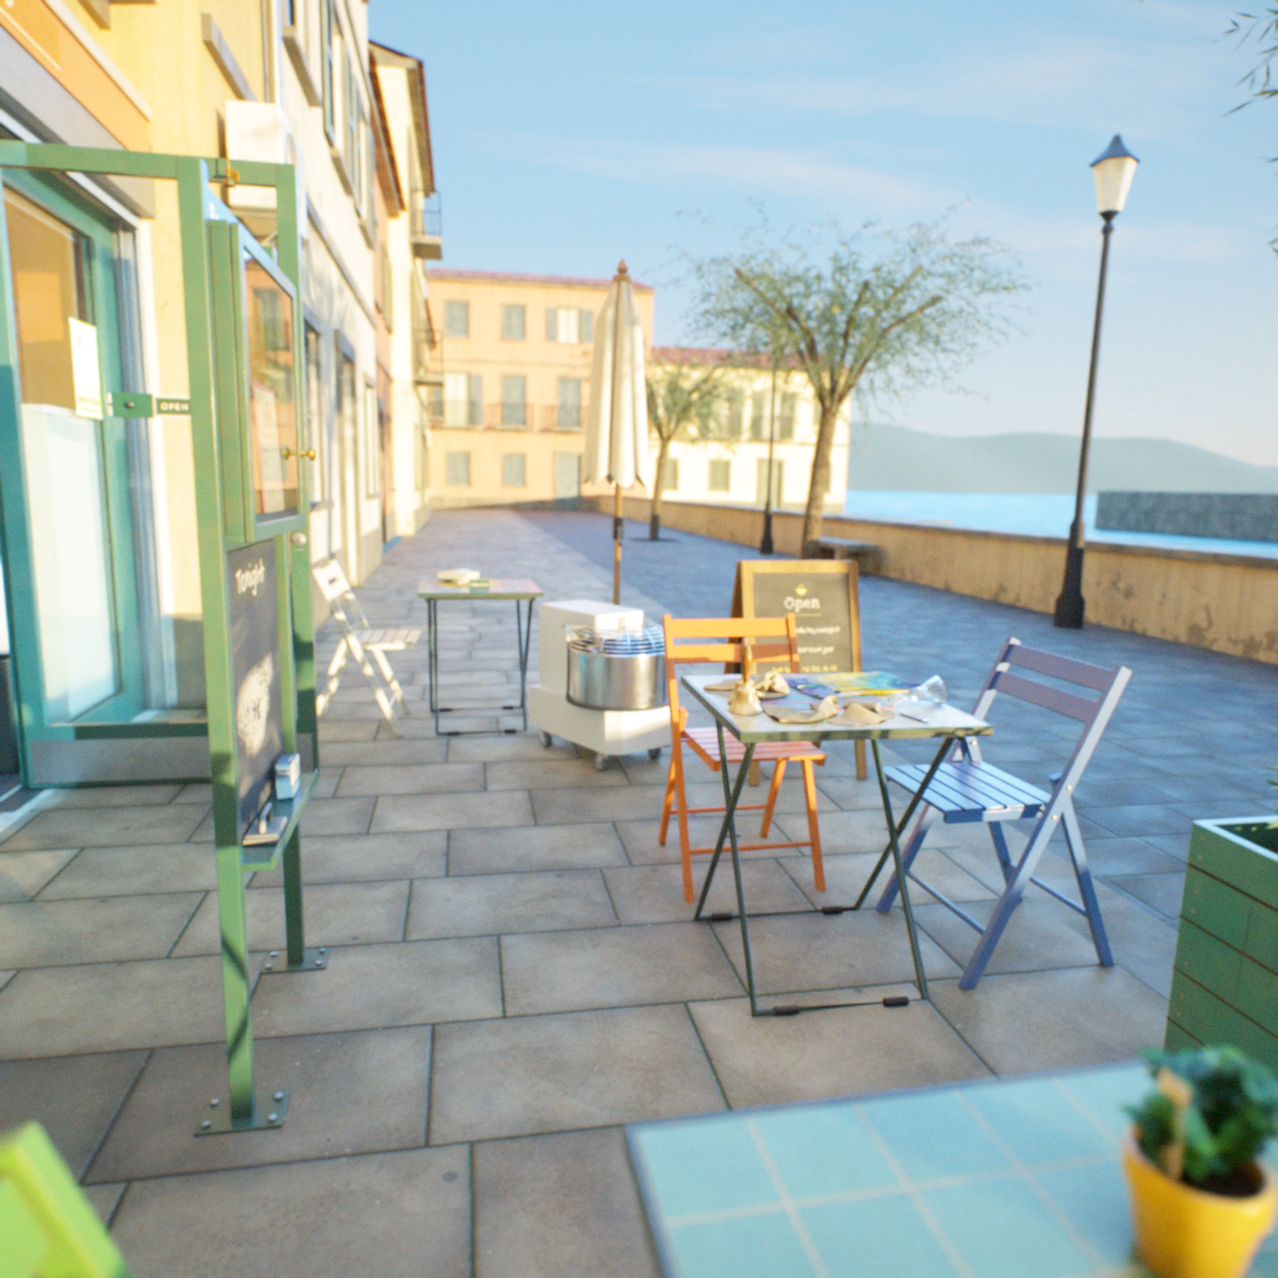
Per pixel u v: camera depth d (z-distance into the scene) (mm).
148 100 4391
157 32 4352
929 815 2684
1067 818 2307
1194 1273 600
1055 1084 819
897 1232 651
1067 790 2261
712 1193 684
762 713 2136
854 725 2039
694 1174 702
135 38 4339
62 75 3409
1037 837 2264
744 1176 701
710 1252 631
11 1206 561
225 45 4645
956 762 2675
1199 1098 643
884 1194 686
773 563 3888
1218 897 1705
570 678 4011
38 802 3449
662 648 3894
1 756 3742
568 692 4113
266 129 4619
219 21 4726
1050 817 2262
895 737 2029
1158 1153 619
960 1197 685
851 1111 777
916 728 2034
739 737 1974
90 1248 590
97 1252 594
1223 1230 581
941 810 2258
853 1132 752
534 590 4465
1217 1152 645
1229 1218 579
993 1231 654
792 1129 754
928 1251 636
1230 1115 632
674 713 2877
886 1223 659
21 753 3600
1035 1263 628
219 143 4702
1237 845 1662
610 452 4714
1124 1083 822
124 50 4339
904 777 2493
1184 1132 603
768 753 2690
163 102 4404
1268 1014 1601
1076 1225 661
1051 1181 703
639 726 3919
